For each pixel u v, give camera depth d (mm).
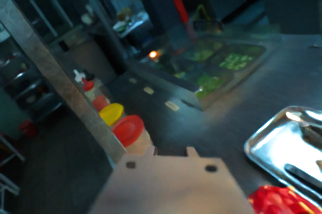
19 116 3423
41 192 2056
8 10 263
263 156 401
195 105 611
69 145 2547
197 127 557
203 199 77
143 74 919
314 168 353
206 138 513
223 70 703
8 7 262
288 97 484
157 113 696
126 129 571
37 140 3133
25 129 3218
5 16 263
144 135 612
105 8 3615
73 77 3093
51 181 2128
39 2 5301
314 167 354
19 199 2137
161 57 1089
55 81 305
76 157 2265
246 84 597
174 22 1317
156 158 120
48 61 295
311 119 414
